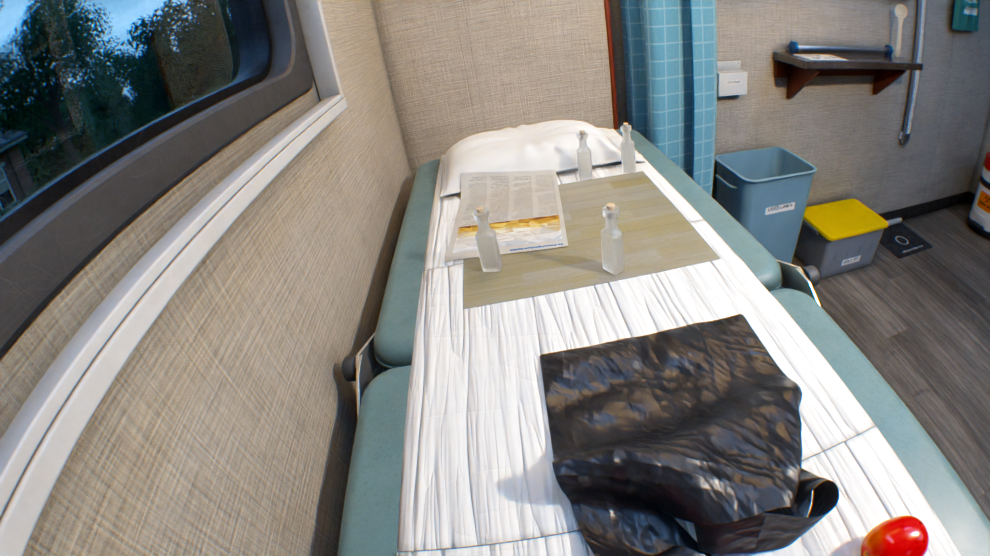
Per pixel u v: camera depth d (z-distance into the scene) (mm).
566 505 352
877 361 1248
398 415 467
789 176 1360
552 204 848
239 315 374
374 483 391
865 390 385
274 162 420
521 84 1290
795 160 1500
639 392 445
